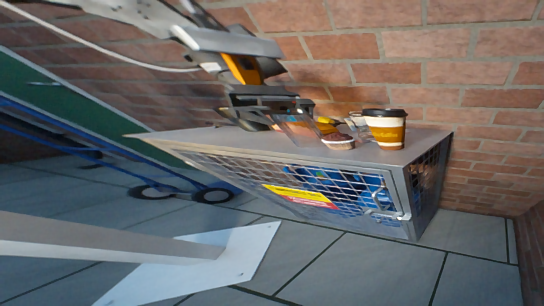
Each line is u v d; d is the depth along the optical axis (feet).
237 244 2.762
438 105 1.645
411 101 1.665
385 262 2.566
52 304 1.963
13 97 3.404
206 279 2.238
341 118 2.063
